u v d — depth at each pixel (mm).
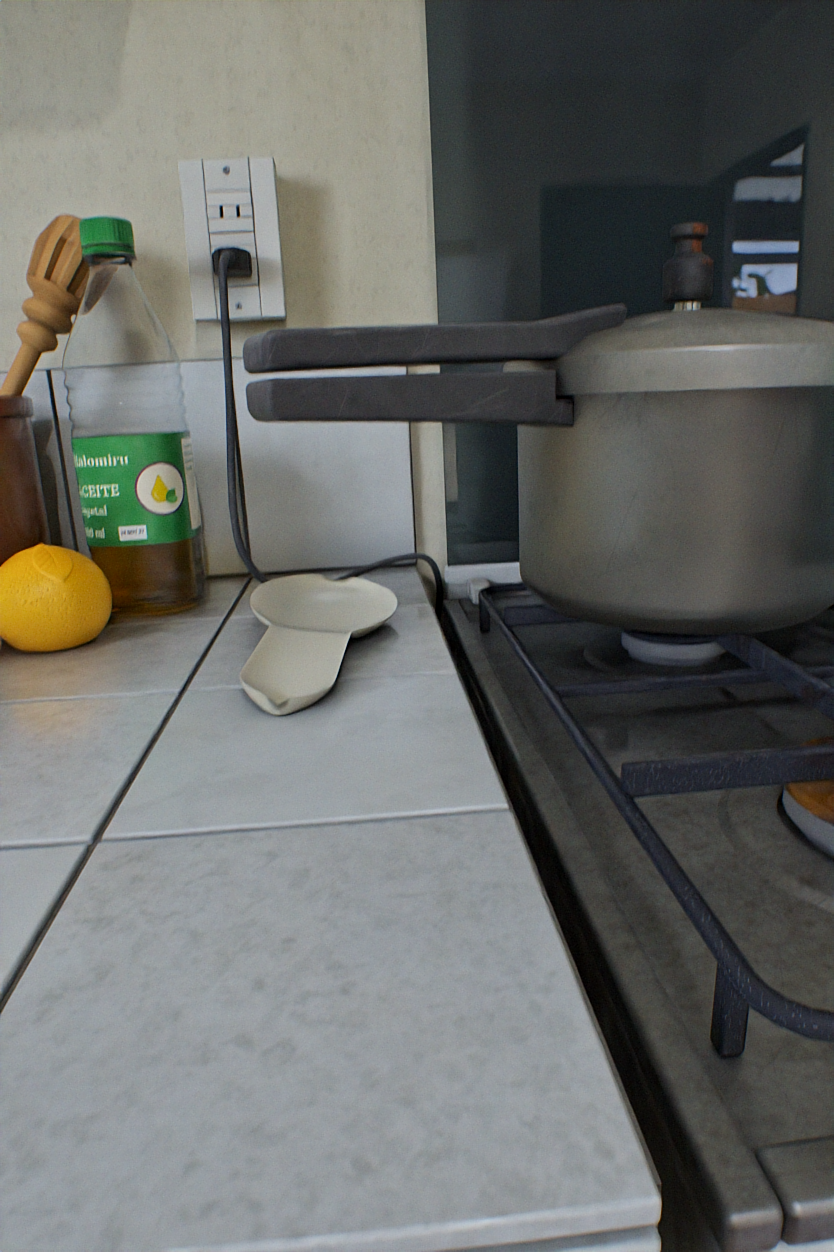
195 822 278
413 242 639
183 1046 177
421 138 618
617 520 430
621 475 422
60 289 558
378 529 690
